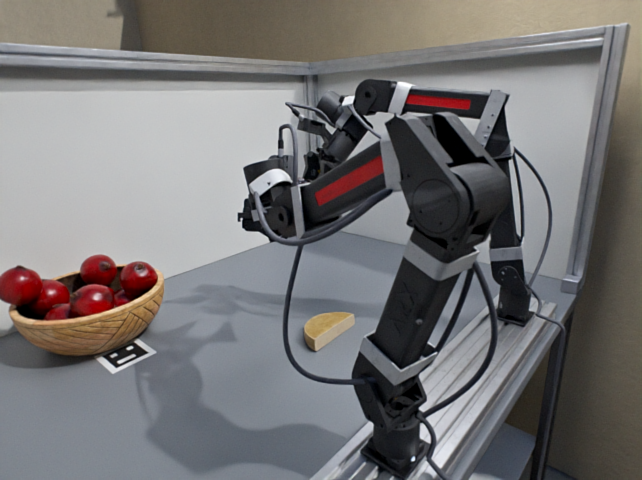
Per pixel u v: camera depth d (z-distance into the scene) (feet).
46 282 2.908
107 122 3.405
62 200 3.263
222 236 4.487
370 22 4.817
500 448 4.133
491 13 3.953
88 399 2.407
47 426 2.212
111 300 2.694
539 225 3.723
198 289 3.806
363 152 1.419
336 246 4.800
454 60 3.730
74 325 2.538
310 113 5.001
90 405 2.358
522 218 2.763
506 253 2.663
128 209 3.667
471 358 2.431
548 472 4.738
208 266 4.345
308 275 4.022
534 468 4.238
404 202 4.604
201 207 4.223
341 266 4.211
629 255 3.731
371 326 3.071
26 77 2.947
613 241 3.784
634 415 4.055
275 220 1.873
